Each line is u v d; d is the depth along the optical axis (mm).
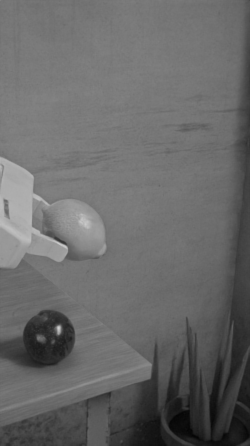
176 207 1739
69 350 891
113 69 1522
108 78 1523
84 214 739
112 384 887
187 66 1624
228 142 1763
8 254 656
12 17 1366
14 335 966
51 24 1413
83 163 1556
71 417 1774
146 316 1801
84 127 1529
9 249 655
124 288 1733
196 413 1705
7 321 1002
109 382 883
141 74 1564
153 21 1538
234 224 1865
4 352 924
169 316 1844
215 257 1867
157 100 1609
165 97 1618
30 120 1455
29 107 1444
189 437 1725
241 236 1880
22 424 1697
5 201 708
